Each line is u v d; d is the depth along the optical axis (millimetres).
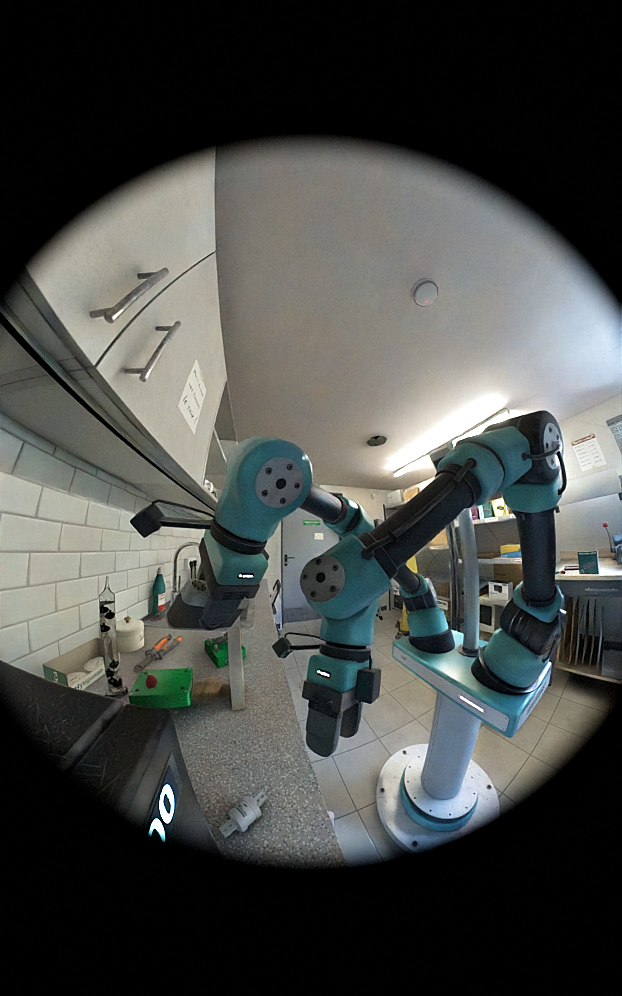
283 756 152
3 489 121
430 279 372
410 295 452
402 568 501
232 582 161
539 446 140
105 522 413
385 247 306
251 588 181
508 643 269
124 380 179
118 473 429
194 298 283
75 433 218
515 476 155
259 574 179
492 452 155
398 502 2790
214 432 750
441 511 166
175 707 198
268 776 118
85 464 325
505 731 148
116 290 103
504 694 210
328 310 553
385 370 844
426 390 947
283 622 2333
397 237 268
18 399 101
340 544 194
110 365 146
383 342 681
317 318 589
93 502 365
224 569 152
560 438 142
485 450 157
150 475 469
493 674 259
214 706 238
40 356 73
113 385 162
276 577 2358
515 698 185
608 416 494
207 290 324
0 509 115
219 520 165
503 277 269
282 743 176
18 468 148
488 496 164
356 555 169
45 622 173
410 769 337
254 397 1053
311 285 456
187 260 194
